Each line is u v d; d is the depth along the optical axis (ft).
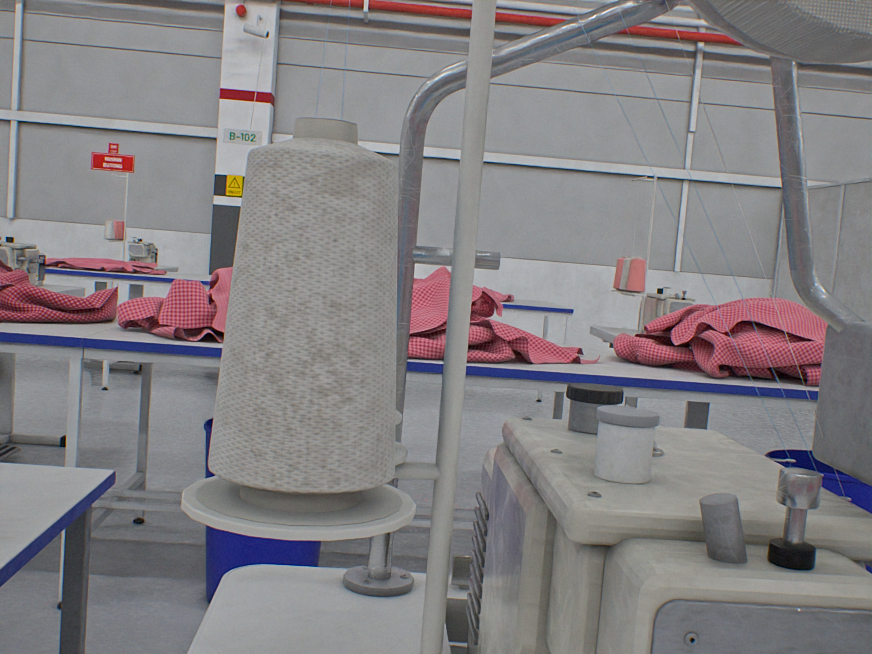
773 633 1.352
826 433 1.720
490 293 10.065
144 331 9.441
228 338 1.346
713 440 2.153
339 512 1.353
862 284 27.428
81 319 9.641
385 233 1.339
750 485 1.719
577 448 1.933
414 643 2.474
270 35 30.646
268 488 1.290
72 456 8.673
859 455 1.601
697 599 1.349
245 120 30.834
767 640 1.352
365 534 1.295
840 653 1.361
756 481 1.756
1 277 10.558
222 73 30.656
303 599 2.716
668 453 1.957
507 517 1.998
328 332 1.288
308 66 31.802
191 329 9.859
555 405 11.732
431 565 1.831
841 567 1.424
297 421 1.285
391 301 1.365
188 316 9.126
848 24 1.273
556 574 1.713
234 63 30.652
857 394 1.622
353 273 1.299
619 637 1.405
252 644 2.389
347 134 1.351
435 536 1.824
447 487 1.813
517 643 1.796
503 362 9.255
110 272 20.790
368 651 2.402
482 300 10.075
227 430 1.325
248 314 1.307
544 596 1.763
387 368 1.359
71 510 4.090
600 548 1.533
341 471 1.305
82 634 4.716
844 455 1.650
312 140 1.322
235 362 1.322
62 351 8.583
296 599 2.712
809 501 1.385
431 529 1.833
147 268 22.187
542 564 1.758
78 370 8.608
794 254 1.722
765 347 9.208
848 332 1.668
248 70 30.700
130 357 8.627
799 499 1.386
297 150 1.281
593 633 1.537
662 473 1.760
